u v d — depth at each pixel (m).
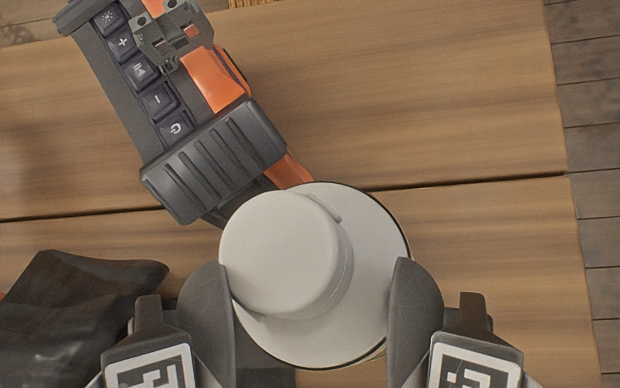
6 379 0.260
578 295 0.298
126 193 0.383
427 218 0.328
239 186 0.231
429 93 0.347
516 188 0.320
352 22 0.373
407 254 0.180
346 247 0.148
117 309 0.286
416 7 0.364
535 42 0.339
